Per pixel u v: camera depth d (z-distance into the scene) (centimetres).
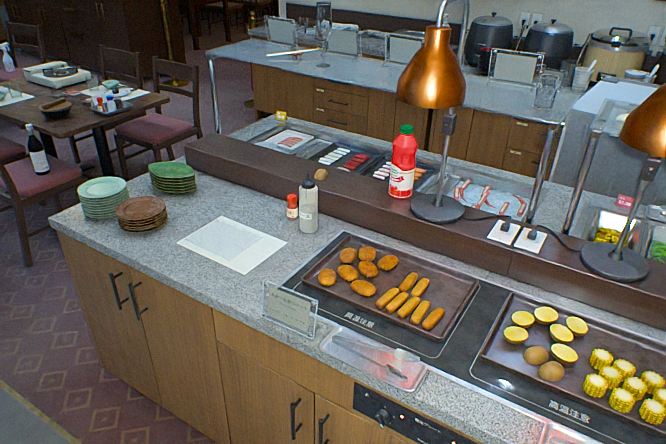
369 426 130.4
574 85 330.5
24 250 285.6
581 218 182.4
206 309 148.2
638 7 343.9
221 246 163.5
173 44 598.9
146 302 166.9
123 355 197.3
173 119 372.5
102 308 188.2
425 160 222.6
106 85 337.1
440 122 391.0
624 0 346.3
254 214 181.0
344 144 241.0
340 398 131.8
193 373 171.4
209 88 583.8
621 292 135.4
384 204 168.6
